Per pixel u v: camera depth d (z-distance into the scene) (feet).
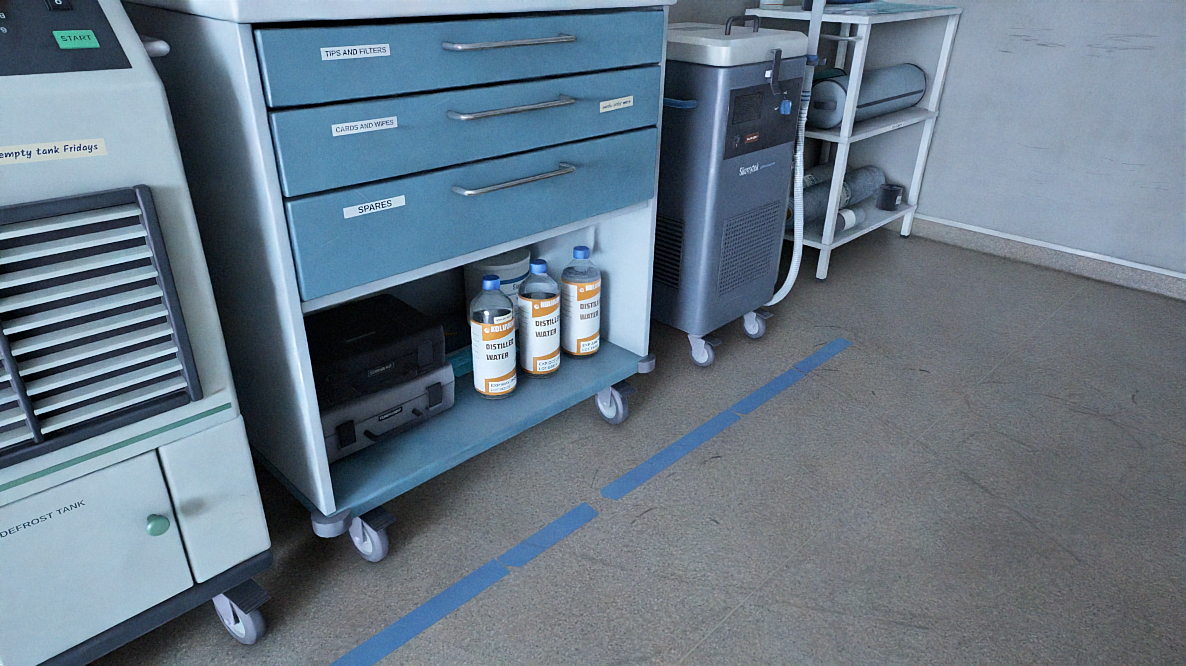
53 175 2.521
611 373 5.236
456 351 5.469
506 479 4.977
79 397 2.755
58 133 2.494
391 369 4.372
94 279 2.691
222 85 3.077
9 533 2.789
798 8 7.893
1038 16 7.956
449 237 3.804
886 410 5.830
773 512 4.734
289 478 4.101
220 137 3.268
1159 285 7.933
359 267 3.491
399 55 3.288
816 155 9.906
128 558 3.135
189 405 3.100
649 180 4.793
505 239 4.080
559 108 4.048
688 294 6.038
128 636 3.252
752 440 5.432
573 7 3.864
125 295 2.770
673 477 5.029
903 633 3.917
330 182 3.252
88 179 2.593
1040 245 8.580
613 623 3.929
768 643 3.838
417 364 4.490
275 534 4.481
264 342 3.702
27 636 2.958
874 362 6.518
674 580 4.205
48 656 3.042
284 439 3.954
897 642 3.865
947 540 4.546
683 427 5.563
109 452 2.939
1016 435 5.563
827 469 5.143
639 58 4.362
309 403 3.572
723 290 6.105
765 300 6.681
